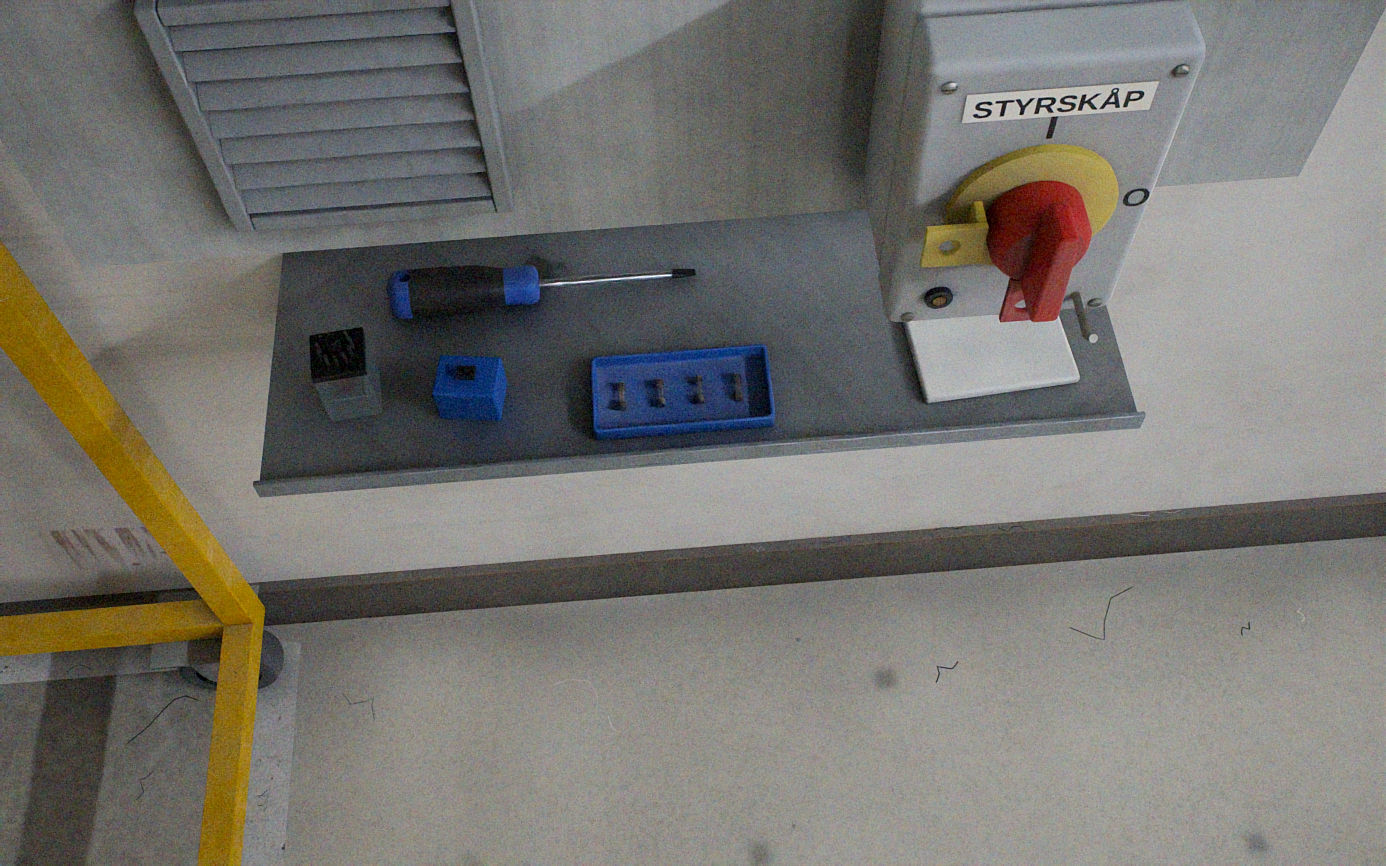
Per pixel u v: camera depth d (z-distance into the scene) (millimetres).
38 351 927
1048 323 928
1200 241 1060
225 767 1238
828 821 1365
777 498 1359
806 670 1448
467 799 1385
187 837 1372
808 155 635
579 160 626
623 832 1364
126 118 583
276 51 551
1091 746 1398
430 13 539
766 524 1404
